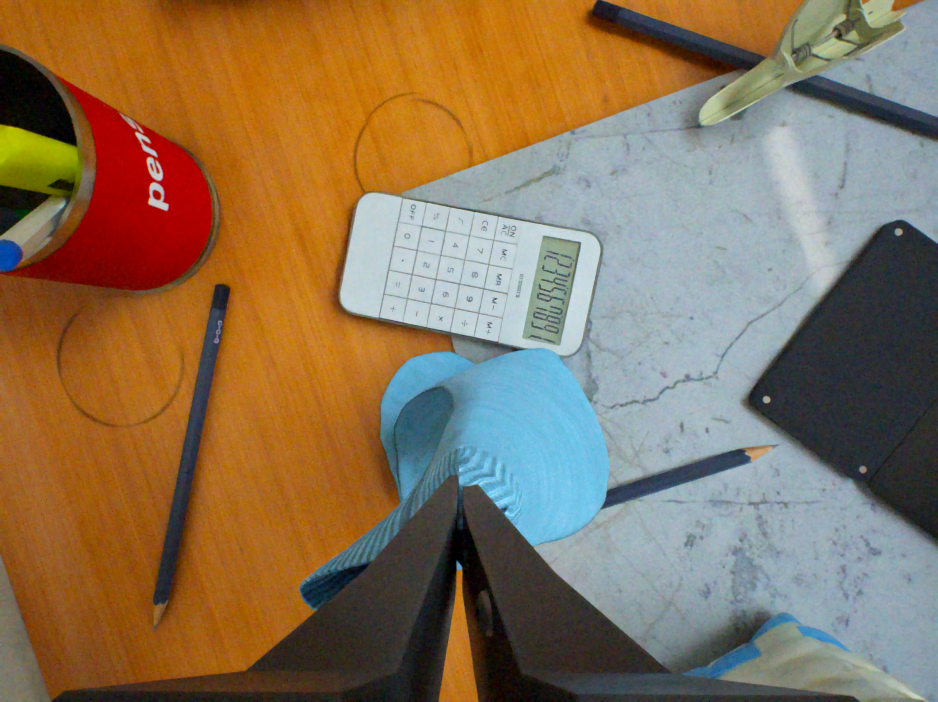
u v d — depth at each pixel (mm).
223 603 315
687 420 290
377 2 298
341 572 159
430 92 298
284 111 304
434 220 287
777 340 286
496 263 286
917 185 278
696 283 288
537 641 73
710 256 287
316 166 303
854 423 277
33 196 287
